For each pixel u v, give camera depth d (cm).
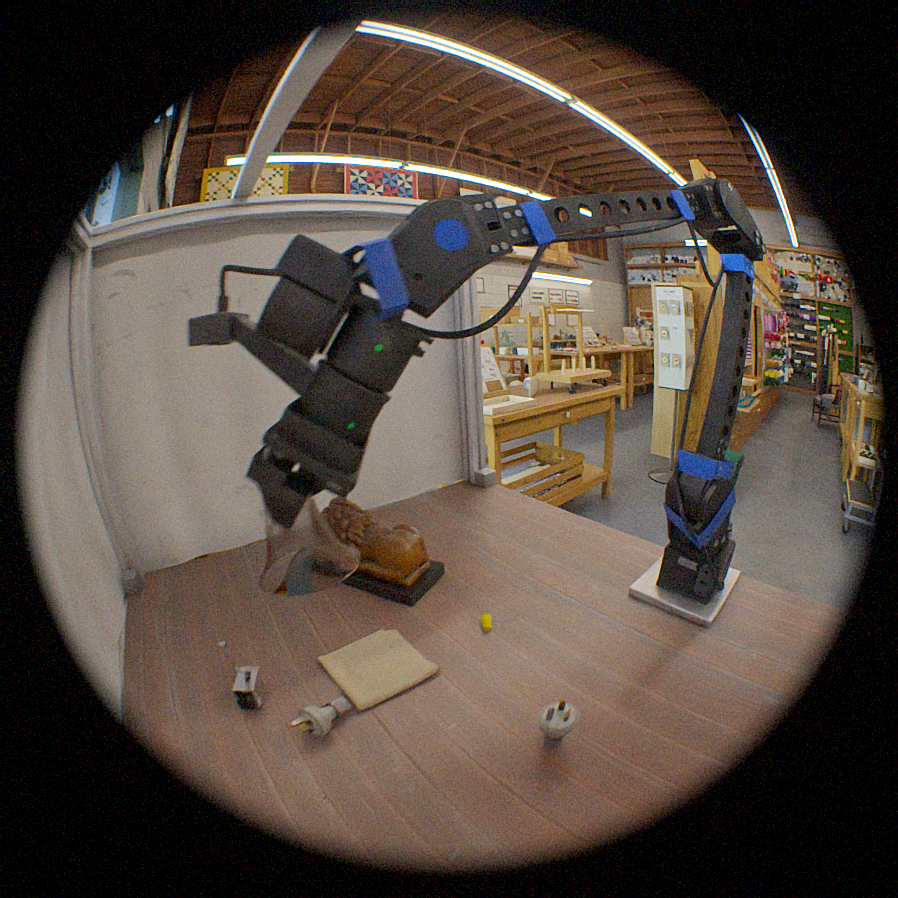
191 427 63.0
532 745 30.2
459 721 34.5
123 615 44.1
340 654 44.7
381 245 22.8
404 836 19.7
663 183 695.4
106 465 50.9
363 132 540.5
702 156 499.6
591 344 530.9
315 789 24.3
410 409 90.8
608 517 241.9
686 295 243.2
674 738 26.1
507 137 611.4
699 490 41.8
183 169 380.3
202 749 25.4
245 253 61.9
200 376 62.6
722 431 42.1
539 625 49.2
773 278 443.1
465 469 101.5
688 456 44.6
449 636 48.7
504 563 65.1
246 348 26.8
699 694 30.8
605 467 264.4
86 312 41.6
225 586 58.4
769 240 640.5
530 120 497.8
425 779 26.8
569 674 39.6
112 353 49.9
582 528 73.9
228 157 308.0
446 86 388.6
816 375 615.0
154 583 55.9
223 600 54.4
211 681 36.7
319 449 25.8
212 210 52.5
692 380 45.0
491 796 24.3
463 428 98.6
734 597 45.2
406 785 26.0
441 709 36.4
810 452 299.5
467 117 523.3
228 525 70.3
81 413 44.6
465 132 592.2
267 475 24.4
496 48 292.1
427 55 311.8
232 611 52.0
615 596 52.7
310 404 27.0
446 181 665.4
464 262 24.9
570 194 863.9
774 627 35.8
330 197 64.6
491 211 25.6
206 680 36.6
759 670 30.0
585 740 29.5
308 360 26.5
